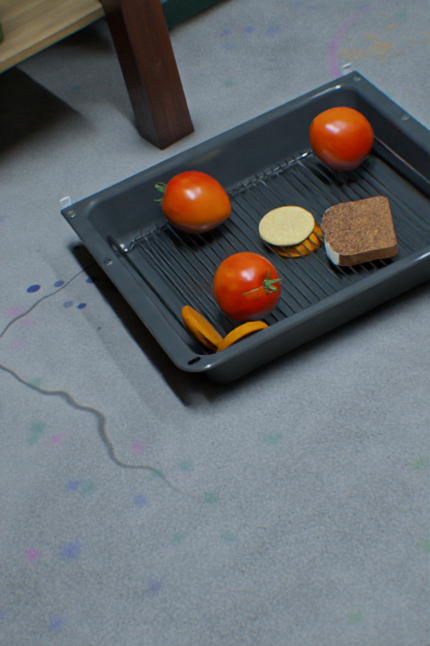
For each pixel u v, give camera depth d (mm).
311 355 1828
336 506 1647
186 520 1678
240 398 1800
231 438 1755
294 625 1544
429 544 1583
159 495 1714
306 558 1604
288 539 1628
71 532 1701
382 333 1830
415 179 2005
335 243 1915
